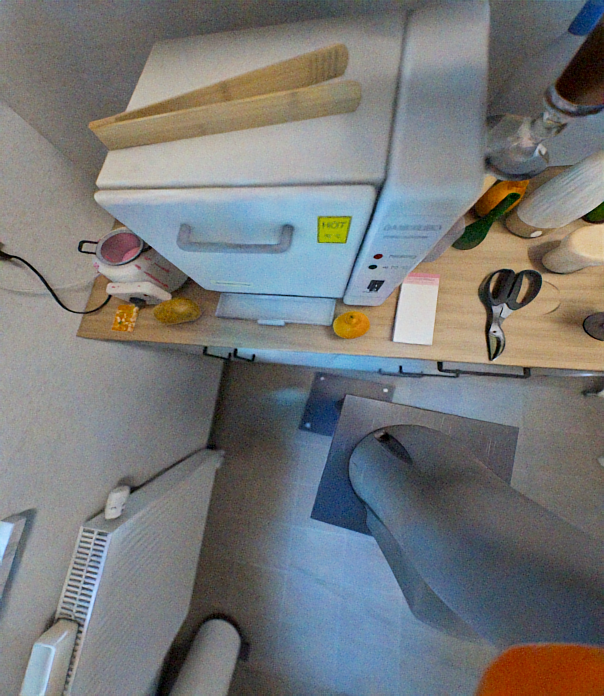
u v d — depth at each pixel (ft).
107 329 1.613
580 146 1.162
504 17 0.782
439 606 0.736
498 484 0.756
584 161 1.018
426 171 0.528
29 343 1.396
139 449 2.422
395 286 1.040
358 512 1.244
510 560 0.551
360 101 0.575
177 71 0.728
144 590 2.192
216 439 4.185
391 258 0.808
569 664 0.304
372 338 1.353
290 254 0.848
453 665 3.111
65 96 1.125
